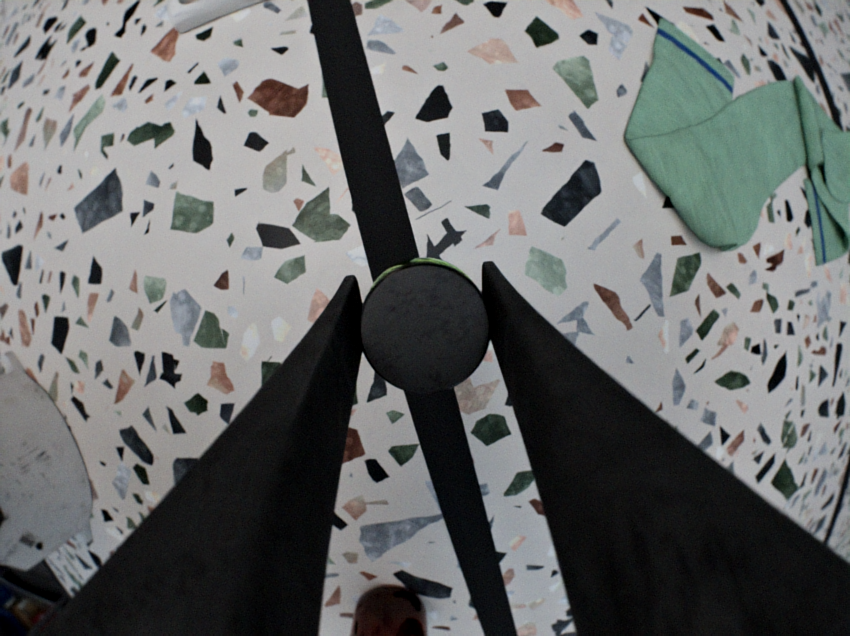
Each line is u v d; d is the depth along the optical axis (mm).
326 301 175
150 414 179
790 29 157
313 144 166
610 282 179
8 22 122
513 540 195
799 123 167
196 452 183
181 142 162
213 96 160
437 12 159
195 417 180
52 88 147
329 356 65
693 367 186
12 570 1211
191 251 170
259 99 162
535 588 202
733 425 193
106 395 177
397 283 76
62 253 165
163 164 163
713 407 191
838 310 189
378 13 158
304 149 166
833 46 157
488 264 94
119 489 185
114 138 158
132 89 155
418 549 194
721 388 189
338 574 195
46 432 158
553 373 51
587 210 174
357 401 181
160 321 173
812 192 174
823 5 149
